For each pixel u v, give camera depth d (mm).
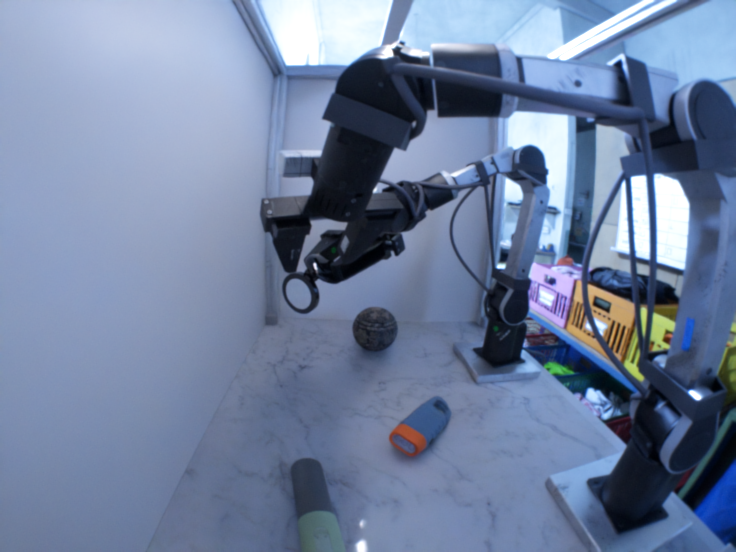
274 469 330
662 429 185
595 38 317
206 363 401
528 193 536
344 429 420
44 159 114
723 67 1464
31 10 67
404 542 240
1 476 72
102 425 172
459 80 129
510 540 229
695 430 151
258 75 522
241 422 409
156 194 259
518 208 4515
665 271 1115
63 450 125
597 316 1129
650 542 162
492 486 309
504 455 361
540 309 1599
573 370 1837
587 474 282
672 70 2178
